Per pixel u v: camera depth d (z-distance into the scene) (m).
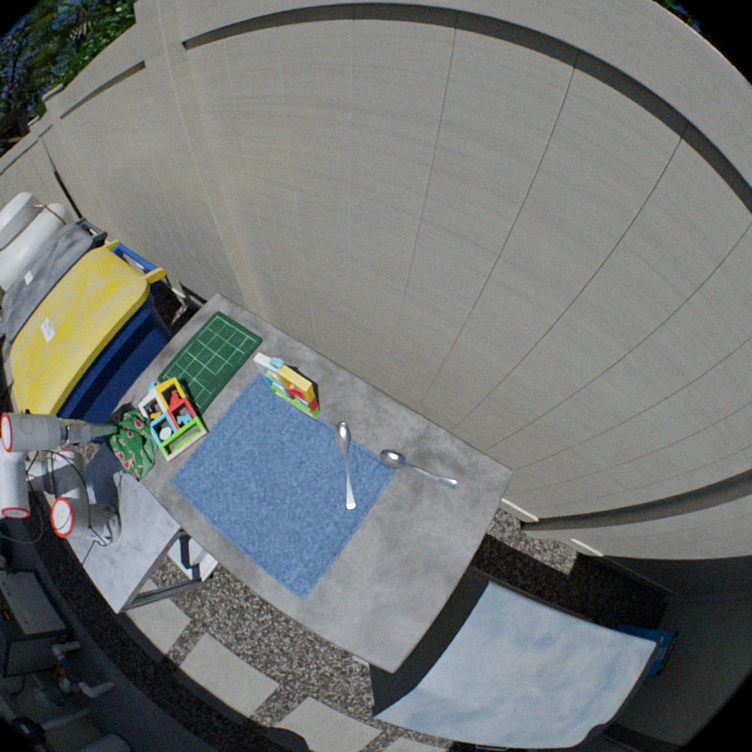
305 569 0.598
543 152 0.270
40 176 1.358
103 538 0.617
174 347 0.848
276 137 0.475
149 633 1.049
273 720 0.879
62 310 0.736
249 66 0.337
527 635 0.618
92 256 0.868
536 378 0.611
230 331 0.872
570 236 0.338
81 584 1.095
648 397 0.418
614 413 0.514
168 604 1.163
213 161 0.617
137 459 0.662
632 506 0.688
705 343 0.257
